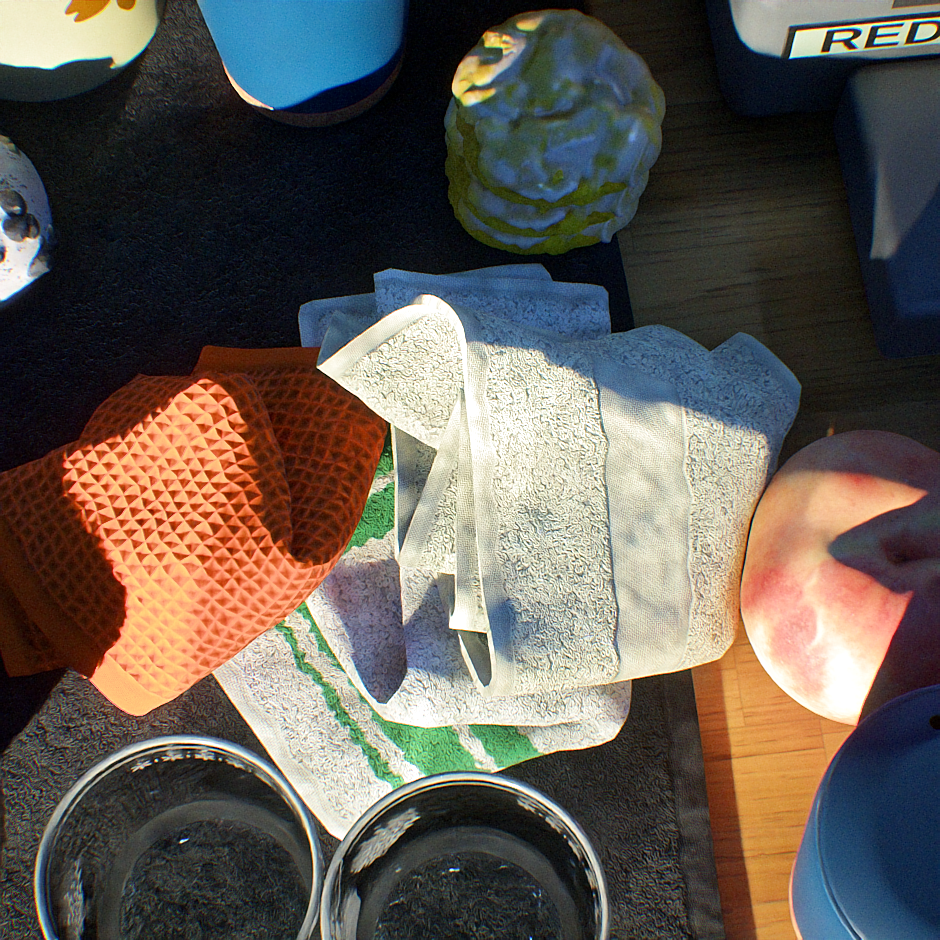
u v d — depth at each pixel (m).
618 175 0.714
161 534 0.679
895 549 0.660
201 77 0.786
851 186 0.750
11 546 0.704
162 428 0.686
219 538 0.670
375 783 0.678
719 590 0.676
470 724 0.679
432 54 0.789
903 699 0.578
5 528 0.706
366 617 0.687
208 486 0.677
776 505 0.669
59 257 0.761
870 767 0.567
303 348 0.723
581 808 0.692
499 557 0.657
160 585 0.678
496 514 0.660
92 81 0.779
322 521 0.672
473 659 0.659
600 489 0.660
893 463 0.656
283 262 0.760
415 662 0.658
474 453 0.658
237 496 0.672
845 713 0.659
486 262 0.759
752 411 0.696
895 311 0.708
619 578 0.660
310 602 0.689
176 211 0.767
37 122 0.780
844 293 0.759
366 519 0.699
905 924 0.552
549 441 0.657
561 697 0.672
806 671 0.651
